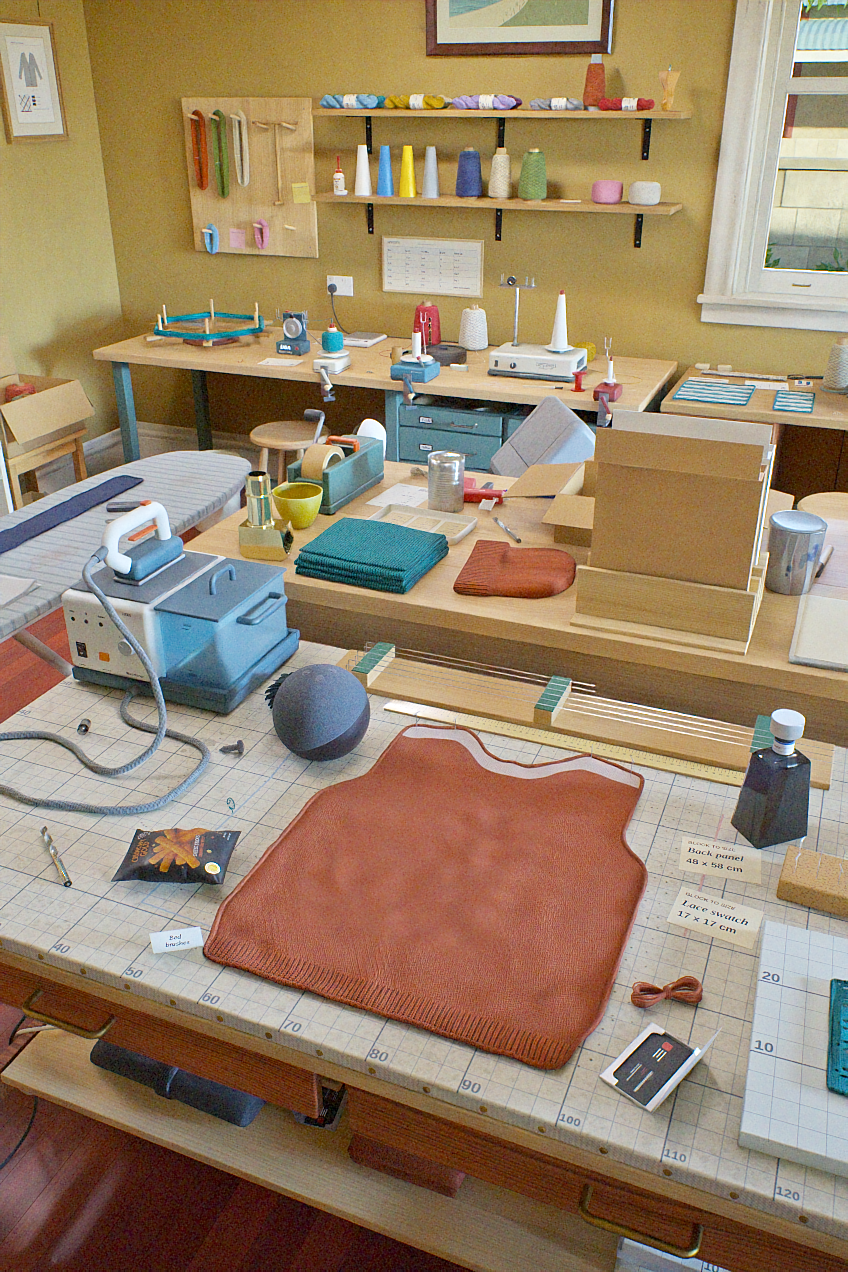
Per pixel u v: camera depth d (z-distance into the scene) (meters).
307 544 1.914
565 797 1.460
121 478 2.425
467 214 4.149
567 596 1.824
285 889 1.293
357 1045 1.088
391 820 1.414
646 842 1.383
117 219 4.751
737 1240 1.016
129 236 4.764
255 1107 1.601
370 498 2.265
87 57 4.463
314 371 3.881
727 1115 1.013
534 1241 1.441
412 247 4.281
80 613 1.680
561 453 2.987
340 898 1.278
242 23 4.168
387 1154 1.515
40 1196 1.797
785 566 1.801
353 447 2.242
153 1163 1.853
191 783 1.493
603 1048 1.084
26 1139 1.895
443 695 1.697
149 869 1.290
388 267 4.355
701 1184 0.962
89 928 1.240
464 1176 1.502
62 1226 1.750
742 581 1.632
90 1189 1.809
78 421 4.253
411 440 3.935
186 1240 1.729
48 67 4.254
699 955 1.201
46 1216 1.765
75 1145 1.885
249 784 1.498
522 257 4.138
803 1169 0.962
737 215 3.773
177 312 4.836
